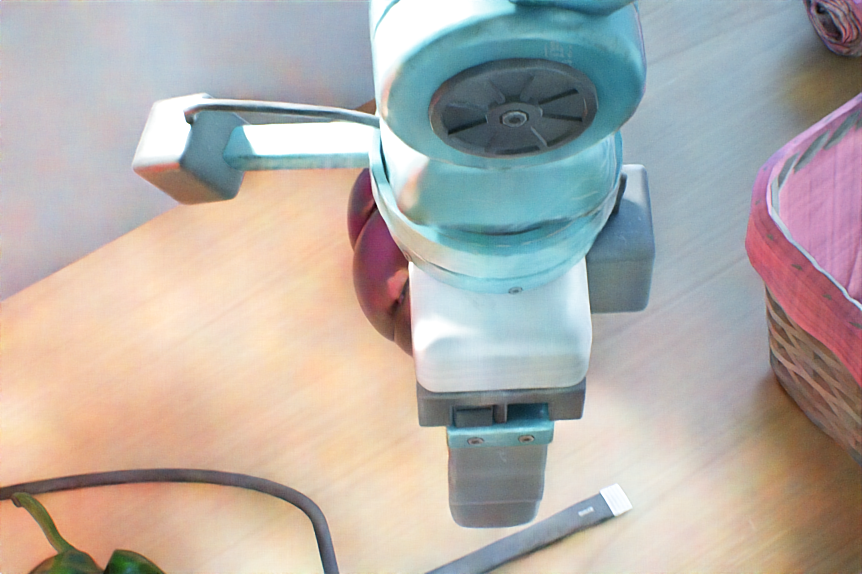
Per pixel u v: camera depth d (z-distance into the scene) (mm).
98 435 986
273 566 953
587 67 597
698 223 1032
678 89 1069
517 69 591
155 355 1005
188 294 1020
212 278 1024
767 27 1086
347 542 958
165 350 1006
